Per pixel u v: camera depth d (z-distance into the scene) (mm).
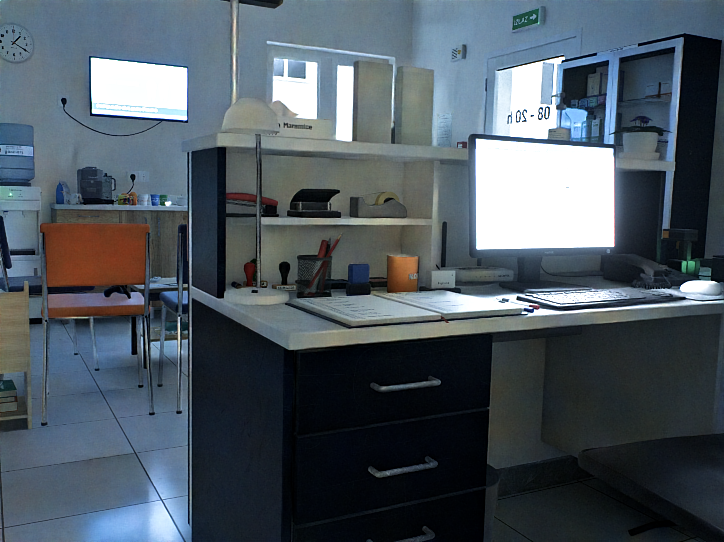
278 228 1900
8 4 5068
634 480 1360
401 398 1362
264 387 1343
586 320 1554
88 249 2952
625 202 2363
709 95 3844
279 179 1886
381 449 1354
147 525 2086
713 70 3837
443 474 1429
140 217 5220
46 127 5266
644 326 2028
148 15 5513
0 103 5111
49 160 5299
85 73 5349
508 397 2340
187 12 5647
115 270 3015
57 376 3702
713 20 3897
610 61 4121
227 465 1571
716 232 3915
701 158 3869
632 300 1667
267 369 1326
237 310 1476
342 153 1706
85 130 5392
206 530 1743
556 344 2344
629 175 2345
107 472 2468
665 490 1298
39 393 3390
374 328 1307
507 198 1808
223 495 1605
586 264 2438
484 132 5697
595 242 1954
